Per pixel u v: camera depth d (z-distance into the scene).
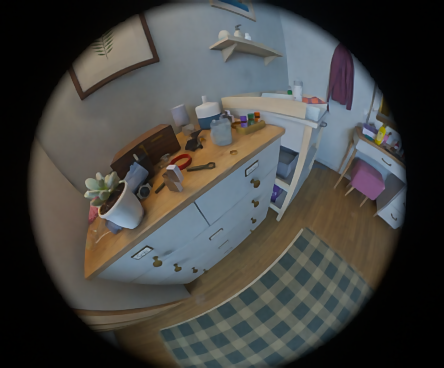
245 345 0.293
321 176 1.135
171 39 0.240
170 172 0.211
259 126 0.401
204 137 0.447
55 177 0.177
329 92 0.574
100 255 0.171
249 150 0.313
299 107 0.314
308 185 1.114
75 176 0.299
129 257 0.222
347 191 0.803
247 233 0.815
